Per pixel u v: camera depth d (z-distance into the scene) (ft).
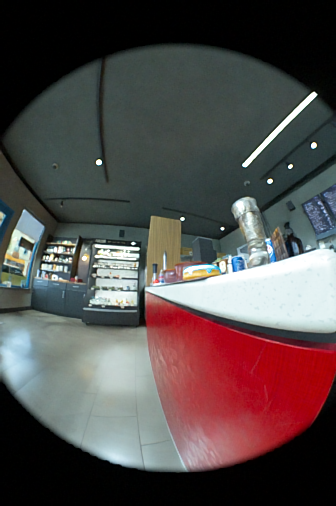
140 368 2.384
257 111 1.525
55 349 1.875
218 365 0.234
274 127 1.871
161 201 7.485
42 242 5.677
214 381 0.225
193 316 0.425
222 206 7.996
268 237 7.711
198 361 0.334
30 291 4.184
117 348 3.368
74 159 3.069
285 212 6.026
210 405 0.192
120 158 3.921
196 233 12.603
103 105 1.328
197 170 5.046
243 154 3.715
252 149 3.316
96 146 2.929
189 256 10.936
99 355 2.591
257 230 0.635
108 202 6.846
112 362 2.411
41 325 2.843
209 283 0.309
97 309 5.560
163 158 4.301
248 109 1.581
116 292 8.063
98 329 4.873
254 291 0.168
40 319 3.354
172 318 0.694
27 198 3.138
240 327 0.229
